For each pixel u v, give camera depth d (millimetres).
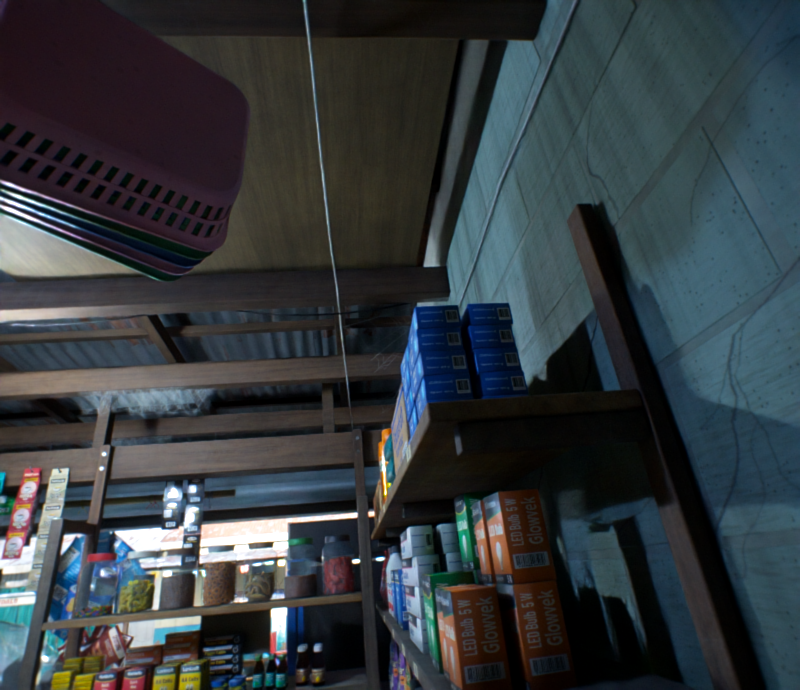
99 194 546
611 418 487
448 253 1467
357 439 2037
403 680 1476
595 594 660
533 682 467
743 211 387
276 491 3199
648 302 516
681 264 462
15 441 2475
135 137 510
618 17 540
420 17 715
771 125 357
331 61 867
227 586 1653
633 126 525
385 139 1038
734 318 404
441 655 595
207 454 2002
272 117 963
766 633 384
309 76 890
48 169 509
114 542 2326
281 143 1024
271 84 898
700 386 445
